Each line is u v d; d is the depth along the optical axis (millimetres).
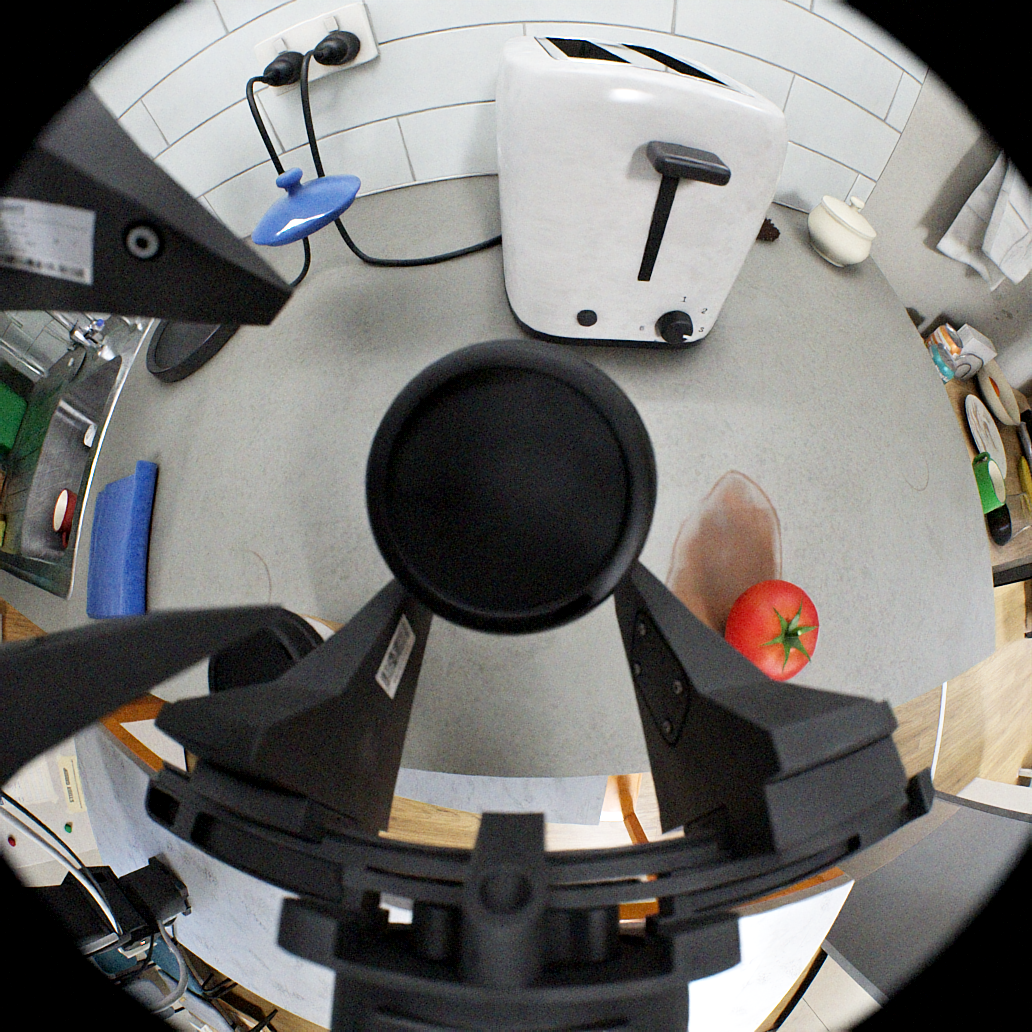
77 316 360
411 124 272
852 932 274
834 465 225
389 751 81
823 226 251
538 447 71
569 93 91
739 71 158
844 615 197
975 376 406
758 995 91
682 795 63
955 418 225
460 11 131
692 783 59
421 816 939
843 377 245
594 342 246
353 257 319
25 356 321
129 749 205
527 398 70
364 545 236
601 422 69
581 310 217
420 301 289
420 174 345
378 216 340
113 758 189
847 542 210
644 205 140
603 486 70
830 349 253
